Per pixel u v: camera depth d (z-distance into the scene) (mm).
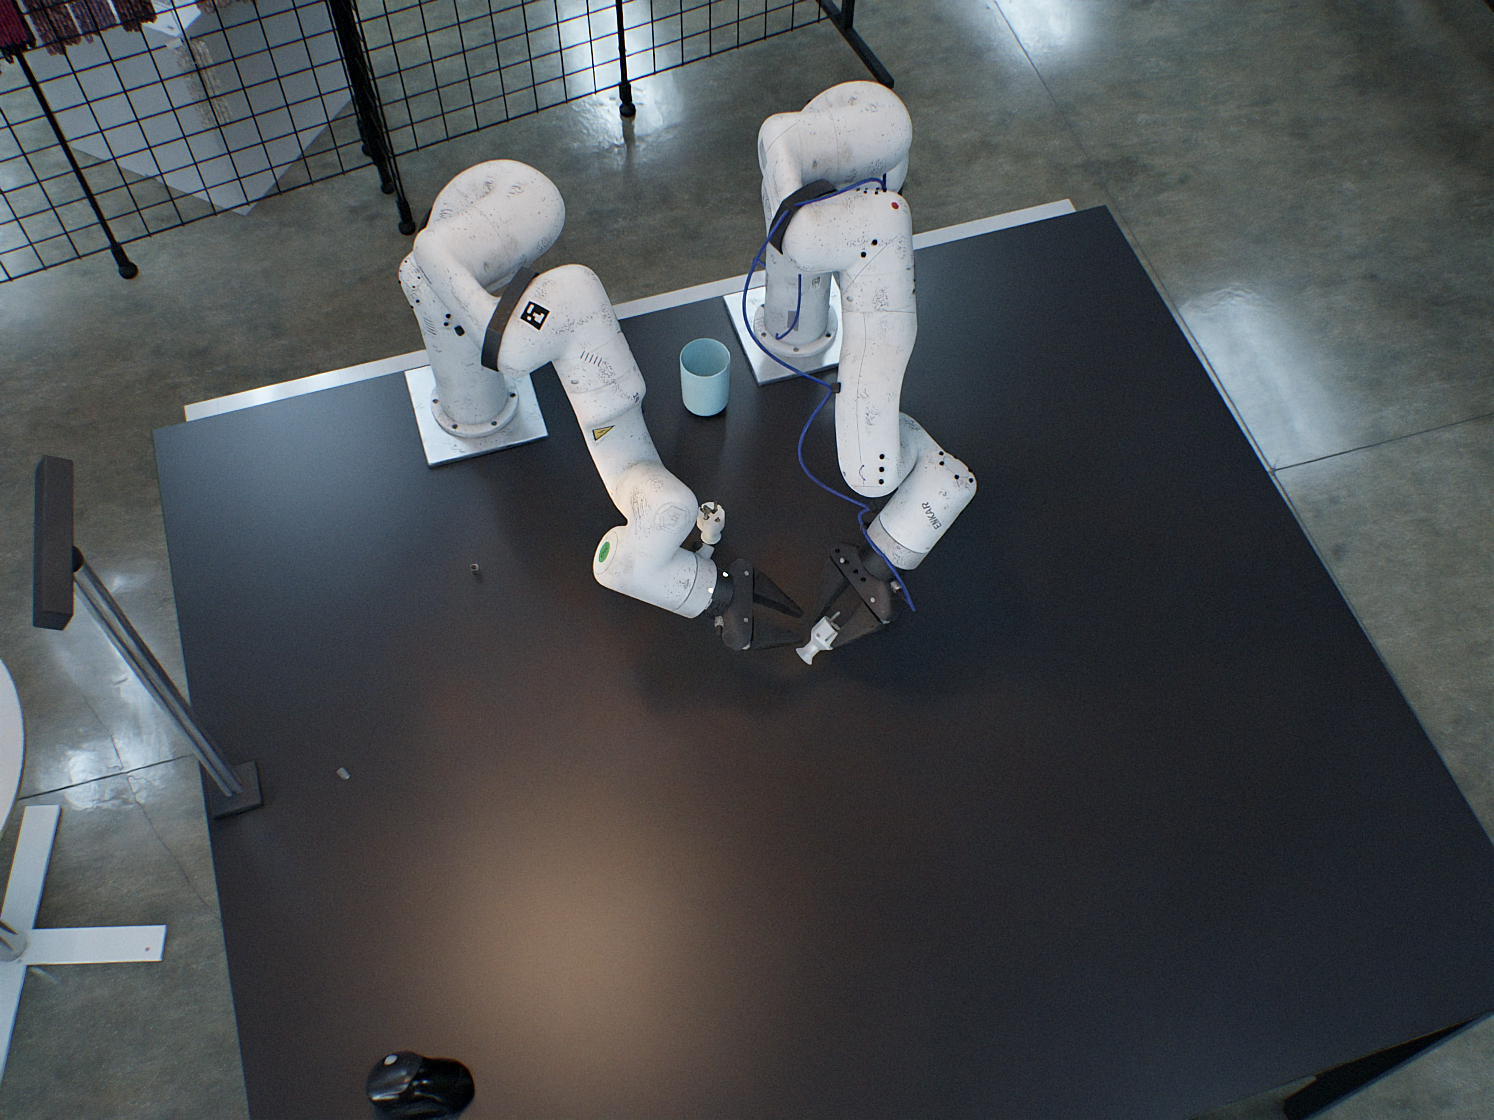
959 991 1723
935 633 1965
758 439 2124
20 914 2619
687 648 1948
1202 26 3897
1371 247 3502
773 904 1773
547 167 3597
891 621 1974
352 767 1855
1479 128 3715
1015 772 1865
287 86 3457
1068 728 1897
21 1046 2515
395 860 1794
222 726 1881
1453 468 3177
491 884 1780
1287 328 3370
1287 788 1859
